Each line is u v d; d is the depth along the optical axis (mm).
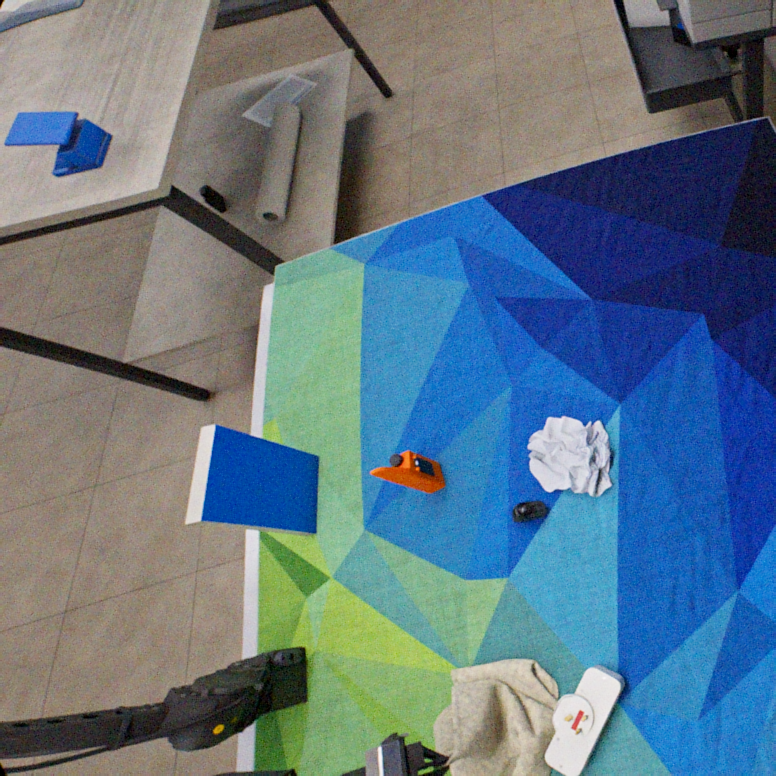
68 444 1706
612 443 955
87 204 985
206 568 1532
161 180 1013
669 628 837
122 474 1659
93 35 1223
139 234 2091
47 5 1281
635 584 863
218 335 1542
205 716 619
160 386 1606
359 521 901
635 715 785
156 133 1067
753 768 754
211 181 1804
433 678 802
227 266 1641
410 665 809
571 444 943
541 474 915
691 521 902
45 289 1983
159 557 1547
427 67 2449
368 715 777
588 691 763
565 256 1108
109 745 559
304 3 2726
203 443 717
